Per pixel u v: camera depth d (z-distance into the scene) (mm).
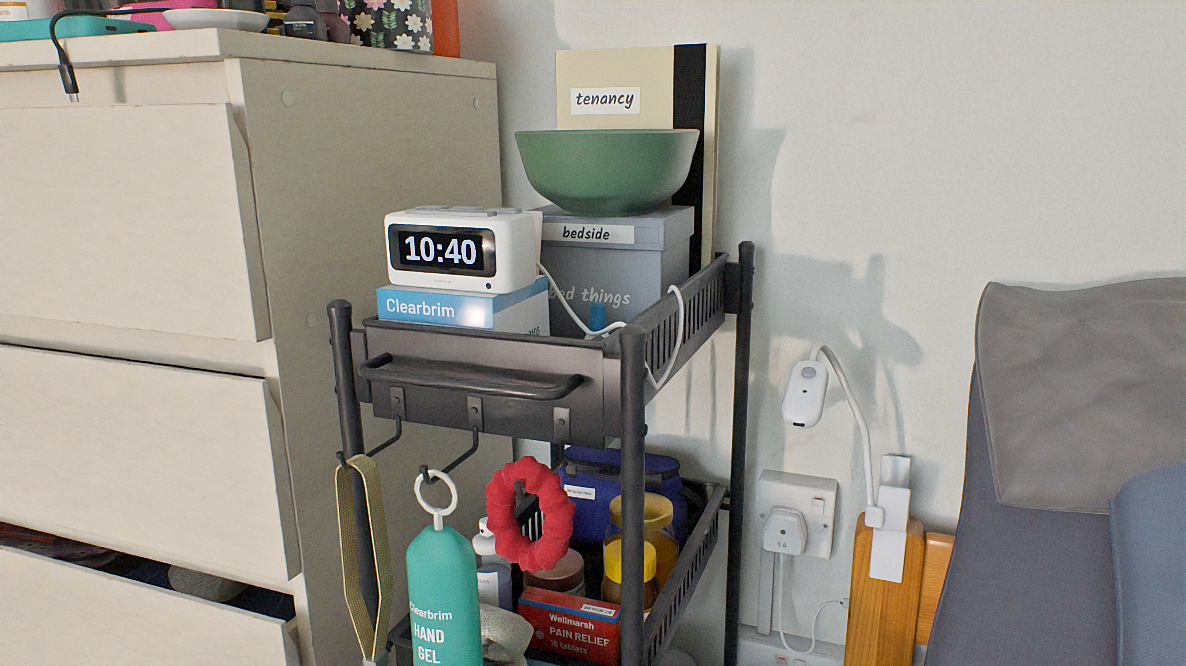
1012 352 679
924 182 790
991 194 771
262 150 586
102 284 643
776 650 948
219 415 633
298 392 644
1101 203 740
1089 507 630
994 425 669
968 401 828
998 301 721
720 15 820
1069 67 722
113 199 614
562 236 720
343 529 547
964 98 758
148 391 656
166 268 613
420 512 831
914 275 815
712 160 780
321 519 684
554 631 719
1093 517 677
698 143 780
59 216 641
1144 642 550
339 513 541
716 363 918
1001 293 734
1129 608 571
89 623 748
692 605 1014
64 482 730
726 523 966
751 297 833
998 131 755
